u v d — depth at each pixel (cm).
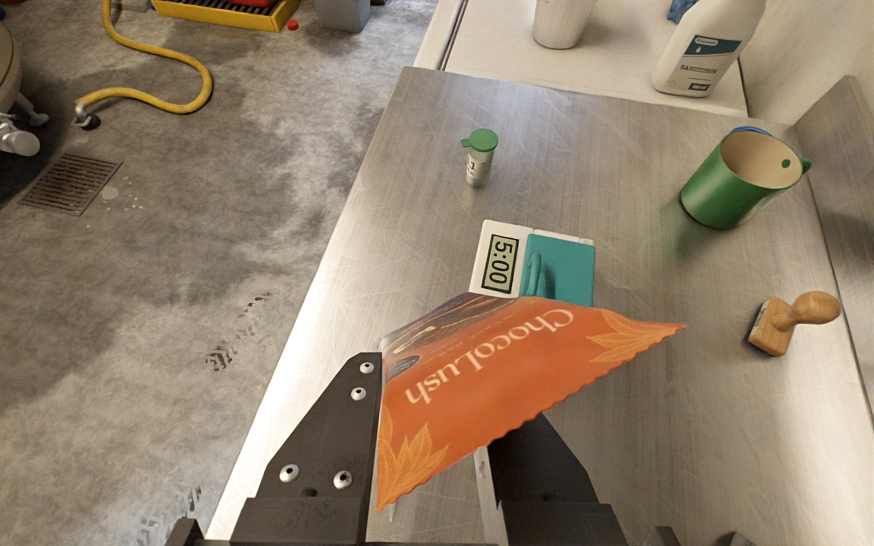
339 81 198.6
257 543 10.6
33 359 132.9
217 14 216.6
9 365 132.0
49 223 158.9
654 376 40.4
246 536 10.7
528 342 10.6
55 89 196.9
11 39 161.5
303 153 175.9
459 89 61.1
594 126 57.2
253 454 37.2
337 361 41.3
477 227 49.1
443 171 53.3
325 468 13.2
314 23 221.9
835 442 37.4
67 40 215.8
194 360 132.4
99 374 130.4
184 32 218.6
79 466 117.6
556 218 49.6
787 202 50.6
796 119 58.7
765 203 43.7
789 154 44.1
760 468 36.4
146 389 128.0
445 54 75.6
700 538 33.9
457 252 47.4
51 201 164.0
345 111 188.4
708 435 37.7
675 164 53.7
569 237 42.4
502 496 12.7
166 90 196.1
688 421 38.3
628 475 36.2
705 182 45.9
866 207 43.5
